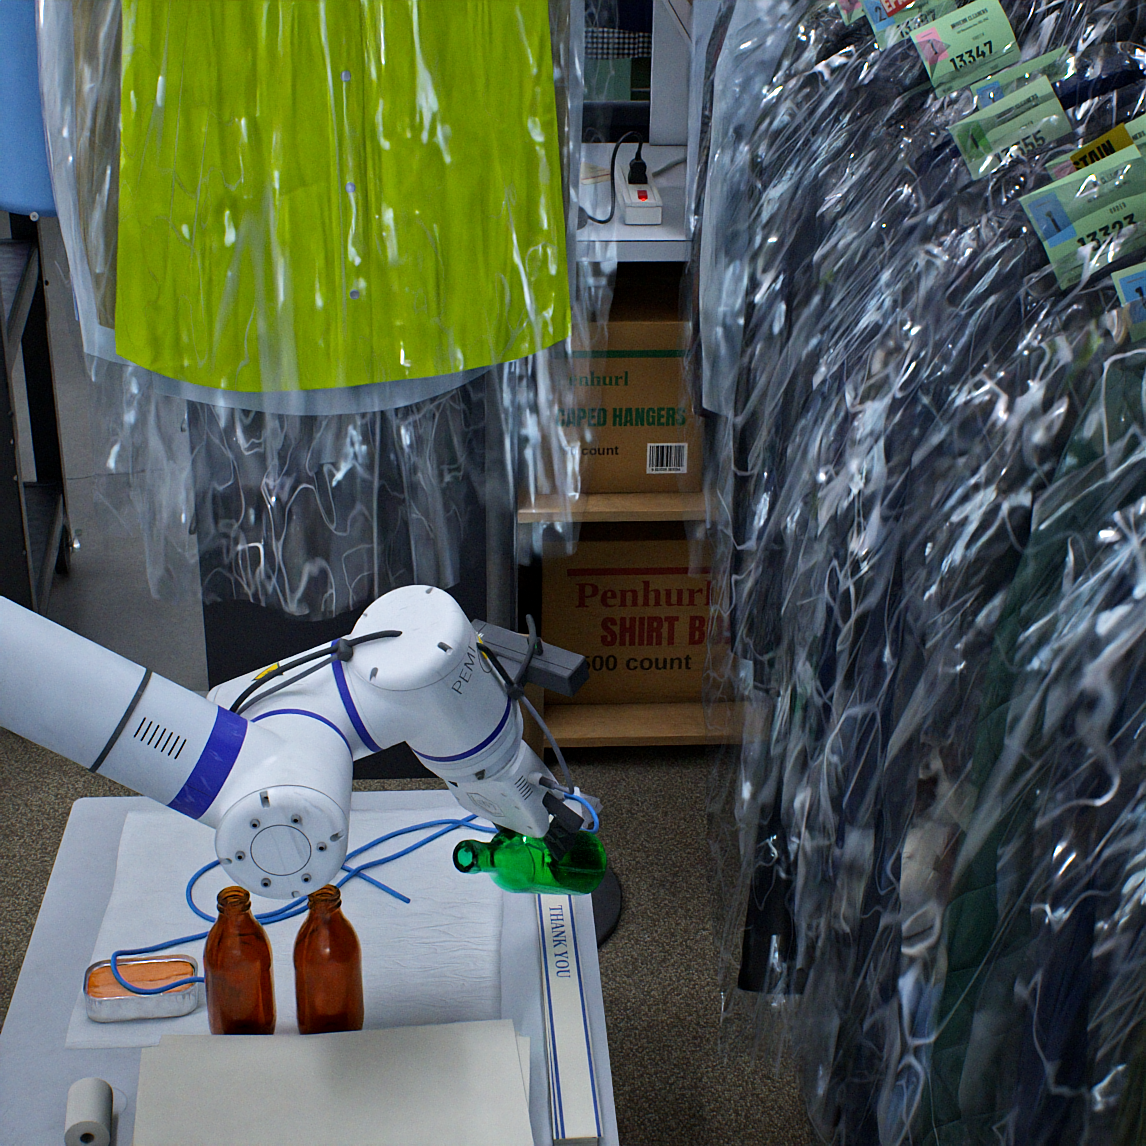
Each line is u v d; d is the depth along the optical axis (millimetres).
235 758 1496
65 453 4451
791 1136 2479
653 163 3247
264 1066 1734
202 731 1490
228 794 1491
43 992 1888
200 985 1899
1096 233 1237
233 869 1493
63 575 3889
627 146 3348
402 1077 1723
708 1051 2624
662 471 3093
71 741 1466
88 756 1475
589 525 3238
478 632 1787
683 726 3252
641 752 3312
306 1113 1680
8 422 3053
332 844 1490
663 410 3049
